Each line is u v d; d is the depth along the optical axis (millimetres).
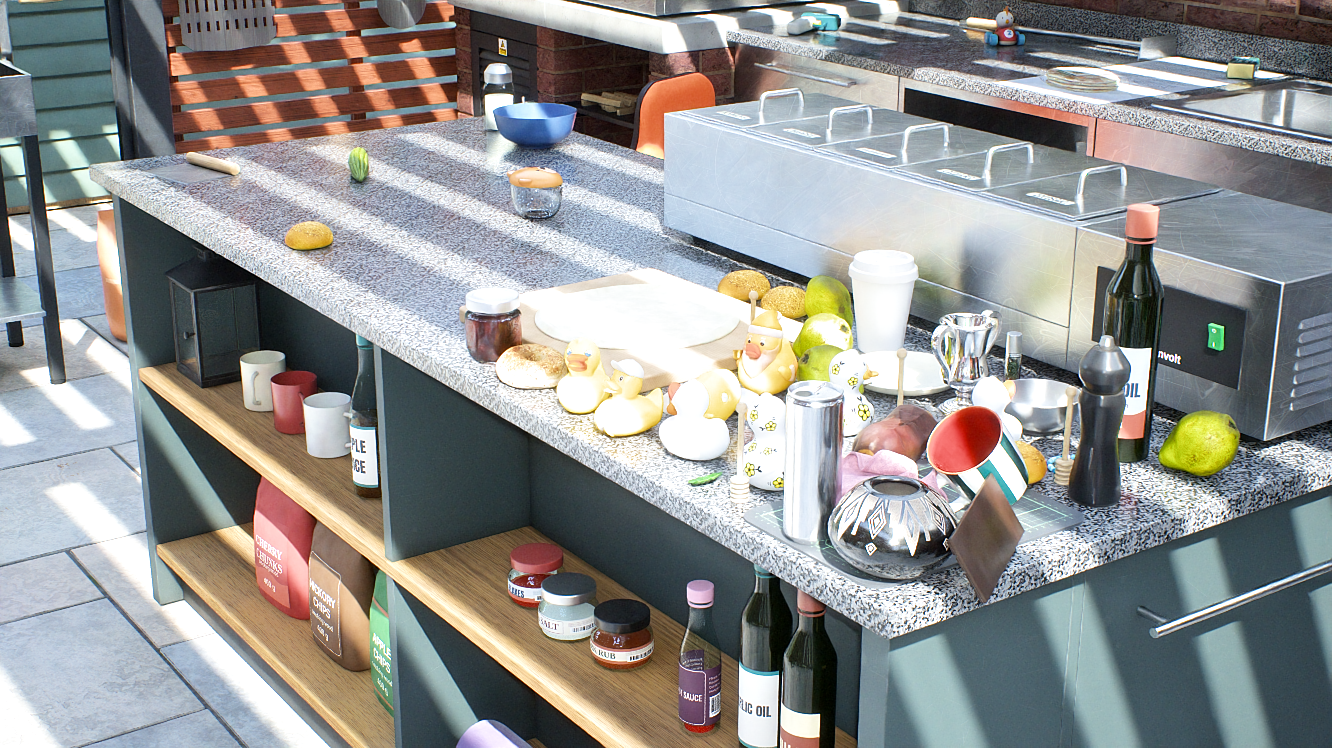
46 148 6844
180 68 5643
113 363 5196
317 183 3309
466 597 2595
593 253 2851
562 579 2487
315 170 3411
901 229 2457
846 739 2223
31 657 3519
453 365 2334
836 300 2432
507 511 2801
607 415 2077
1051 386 2140
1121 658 1943
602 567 2671
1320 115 4132
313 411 3072
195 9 5567
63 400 4904
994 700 1839
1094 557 1820
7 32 4868
